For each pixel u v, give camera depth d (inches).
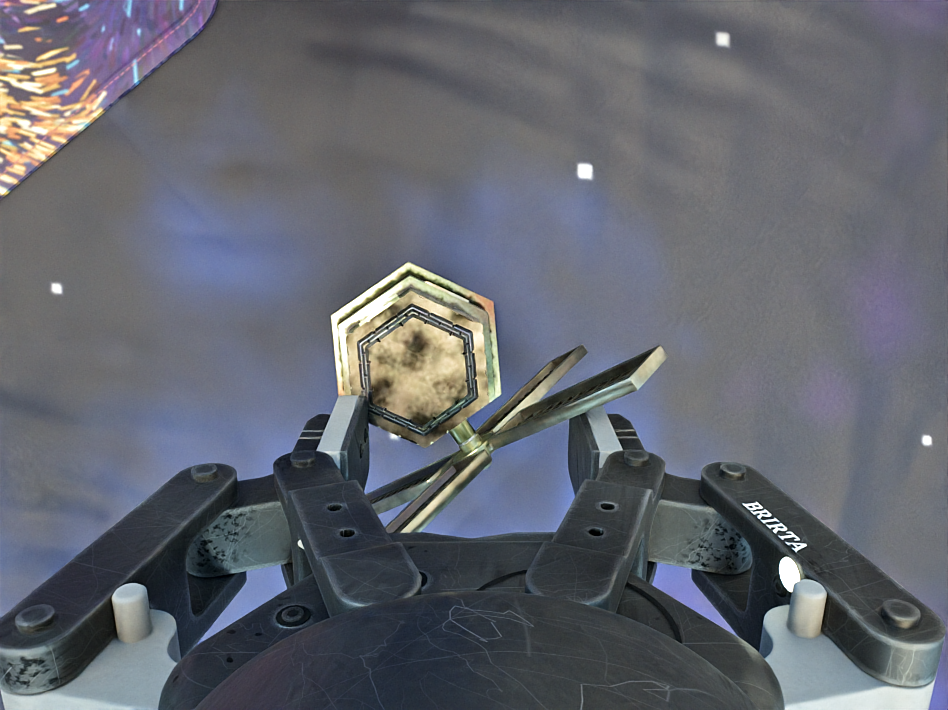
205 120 12.54
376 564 4.52
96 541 5.27
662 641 3.08
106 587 4.78
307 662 2.88
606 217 13.11
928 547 13.74
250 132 12.61
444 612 2.96
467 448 8.42
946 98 13.54
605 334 13.16
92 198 12.44
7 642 4.28
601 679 2.70
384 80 12.76
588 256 13.11
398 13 12.74
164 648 4.71
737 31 13.21
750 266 13.33
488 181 12.94
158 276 12.55
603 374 7.67
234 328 12.67
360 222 12.79
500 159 12.94
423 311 8.27
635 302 13.19
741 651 4.34
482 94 12.89
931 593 13.77
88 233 12.45
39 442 12.47
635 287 13.18
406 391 8.04
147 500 5.82
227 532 6.14
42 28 12.21
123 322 12.53
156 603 5.20
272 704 2.74
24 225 12.36
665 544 6.38
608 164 13.09
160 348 12.59
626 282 13.17
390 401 8.03
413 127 12.81
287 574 6.29
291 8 12.60
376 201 12.80
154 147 12.49
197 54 12.51
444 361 8.07
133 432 12.59
